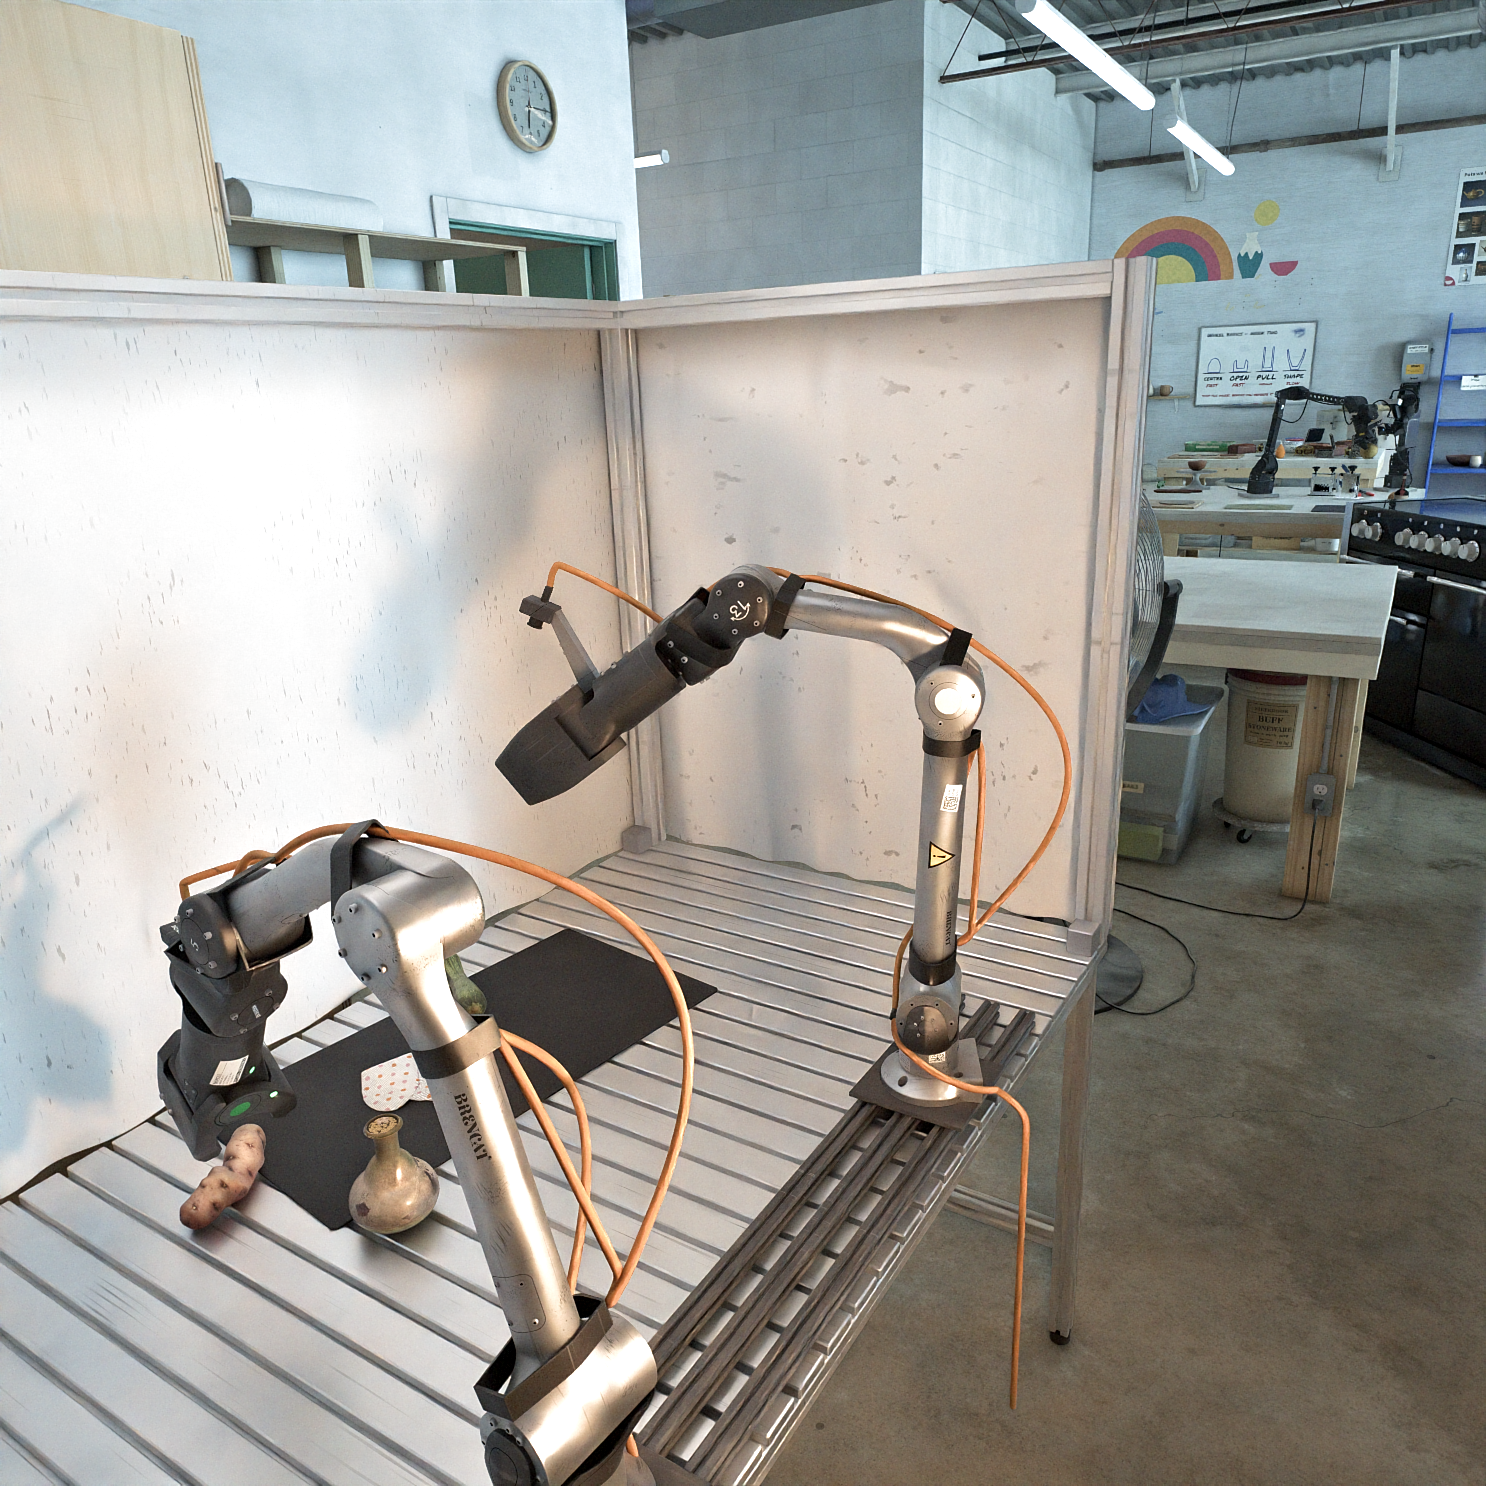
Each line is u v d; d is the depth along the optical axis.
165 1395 0.951
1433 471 9.808
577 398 1.781
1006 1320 1.914
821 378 1.662
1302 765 3.246
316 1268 1.083
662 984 1.562
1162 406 11.222
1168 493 6.446
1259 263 10.465
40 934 1.193
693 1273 1.059
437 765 1.629
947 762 1.142
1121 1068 2.583
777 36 7.766
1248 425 10.892
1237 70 9.866
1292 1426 1.704
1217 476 7.779
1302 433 10.686
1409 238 9.856
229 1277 1.077
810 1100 1.313
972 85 8.095
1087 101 10.507
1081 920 1.623
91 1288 1.069
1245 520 5.580
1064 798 1.253
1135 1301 1.942
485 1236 0.741
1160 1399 1.757
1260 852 3.679
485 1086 0.732
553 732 1.186
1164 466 7.928
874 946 1.648
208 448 1.272
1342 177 9.969
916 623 1.125
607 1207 1.163
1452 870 3.499
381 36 3.730
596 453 1.832
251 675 1.356
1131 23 8.118
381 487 1.489
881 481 1.657
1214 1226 2.102
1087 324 1.443
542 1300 0.746
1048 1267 2.022
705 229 8.436
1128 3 7.901
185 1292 1.060
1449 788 4.152
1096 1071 2.576
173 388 1.230
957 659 1.118
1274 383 10.668
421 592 1.562
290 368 1.349
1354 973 2.940
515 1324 0.749
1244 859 3.633
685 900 1.817
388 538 1.509
